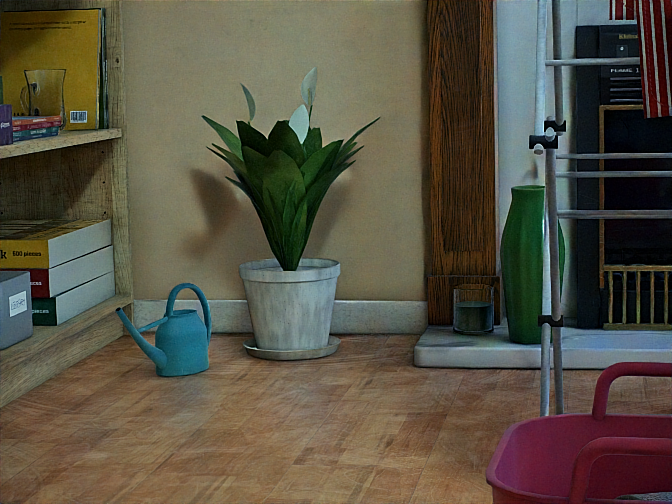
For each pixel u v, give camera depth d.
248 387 2.742
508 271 2.864
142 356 3.051
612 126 3.076
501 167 3.138
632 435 1.491
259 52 3.215
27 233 3.000
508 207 3.146
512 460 1.433
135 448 2.328
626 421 1.492
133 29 3.255
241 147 2.878
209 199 3.274
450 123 3.042
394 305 3.219
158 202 3.294
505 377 2.775
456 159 3.049
